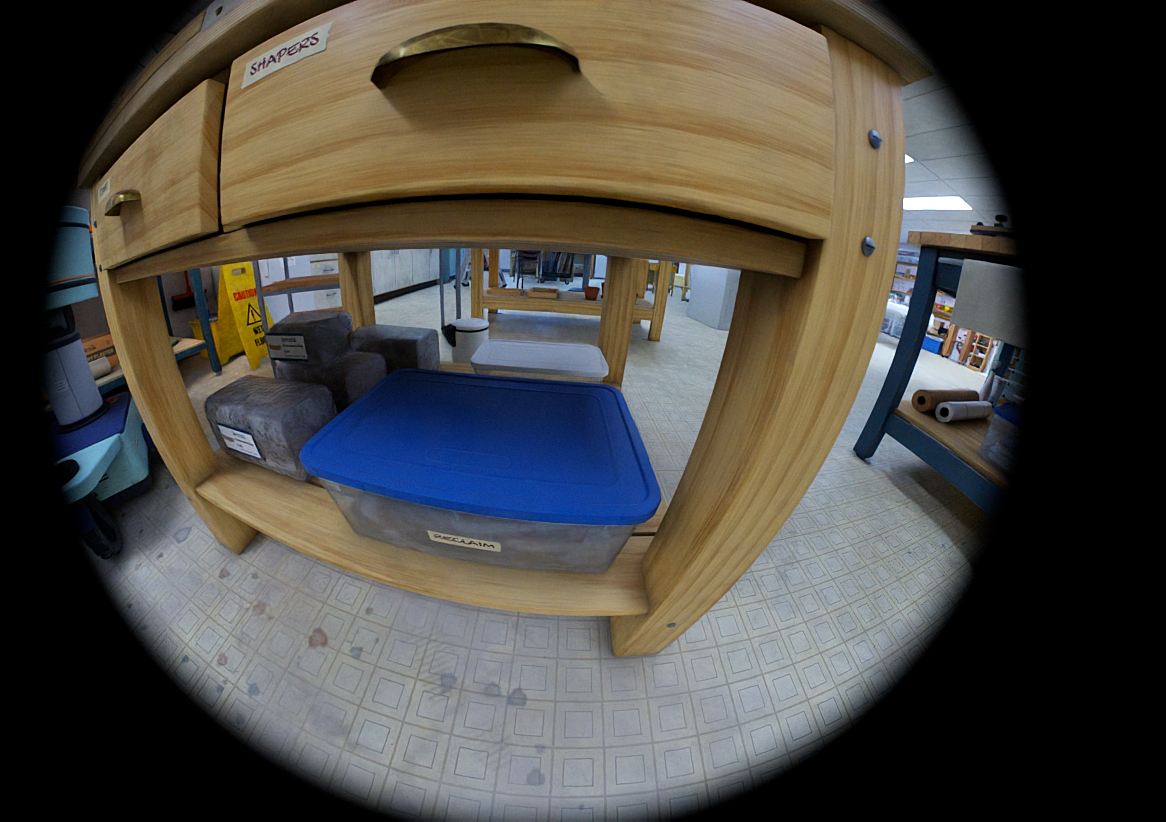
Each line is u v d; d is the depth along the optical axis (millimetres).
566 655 329
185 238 131
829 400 141
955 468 329
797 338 134
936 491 445
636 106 96
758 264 131
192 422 319
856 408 1090
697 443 247
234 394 380
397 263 3234
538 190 120
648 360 1695
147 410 234
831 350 130
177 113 91
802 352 133
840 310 121
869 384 1408
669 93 92
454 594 276
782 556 454
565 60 90
